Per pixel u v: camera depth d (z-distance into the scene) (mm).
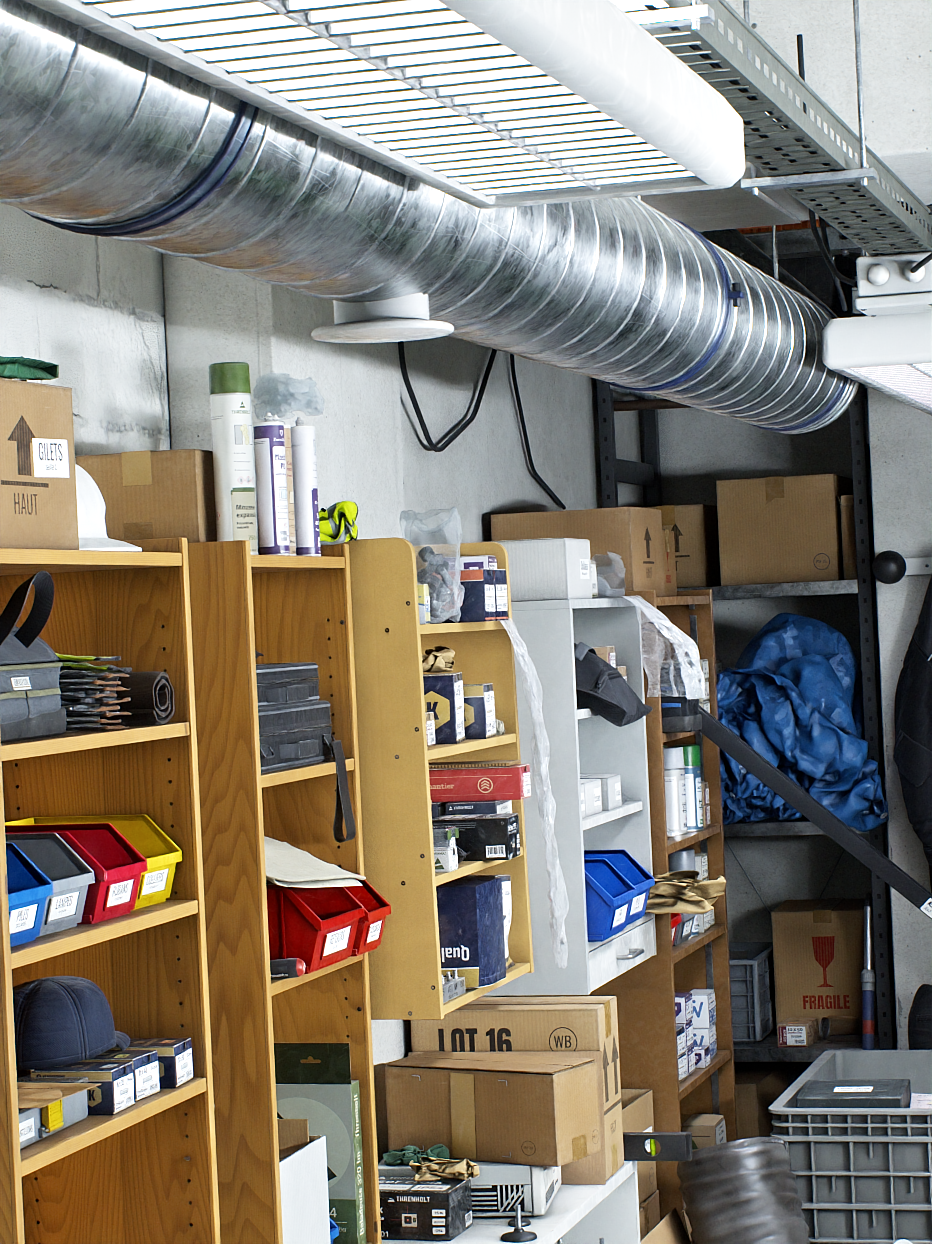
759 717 7072
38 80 1930
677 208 4965
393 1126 5100
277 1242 4312
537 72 2092
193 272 4870
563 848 5537
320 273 2694
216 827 4329
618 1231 5468
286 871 4472
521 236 3077
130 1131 4100
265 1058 4313
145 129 2117
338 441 5137
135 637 4085
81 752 4112
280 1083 4755
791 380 4826
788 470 7788
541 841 5549
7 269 4295
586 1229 5486
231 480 4365
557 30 1982
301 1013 4796
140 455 4381
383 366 5414
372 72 2084
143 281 4808
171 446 4889
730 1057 6736
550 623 5537
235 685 4316
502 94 2187
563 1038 5259
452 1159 5035
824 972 7410
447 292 2998
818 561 7223
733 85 2958
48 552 3627
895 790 7071
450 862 4884
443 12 1893
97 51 1988
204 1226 4070
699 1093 6766
